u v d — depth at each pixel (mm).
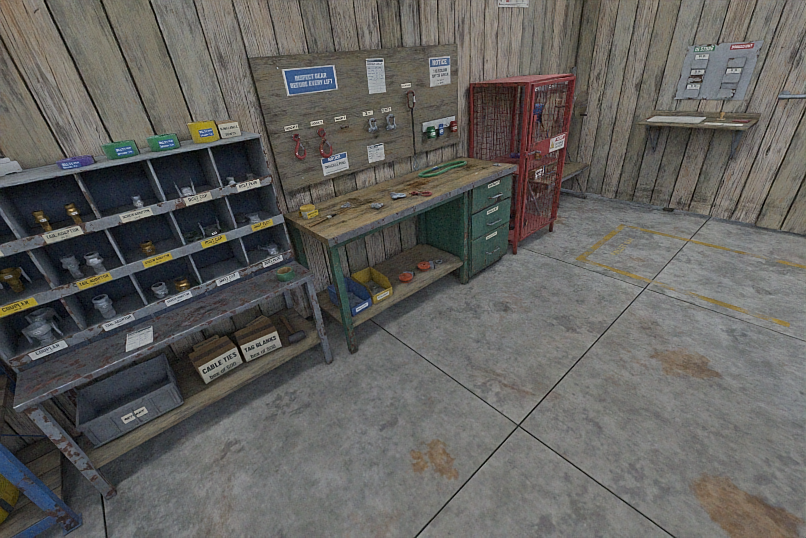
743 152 3373
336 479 1721
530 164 3093
